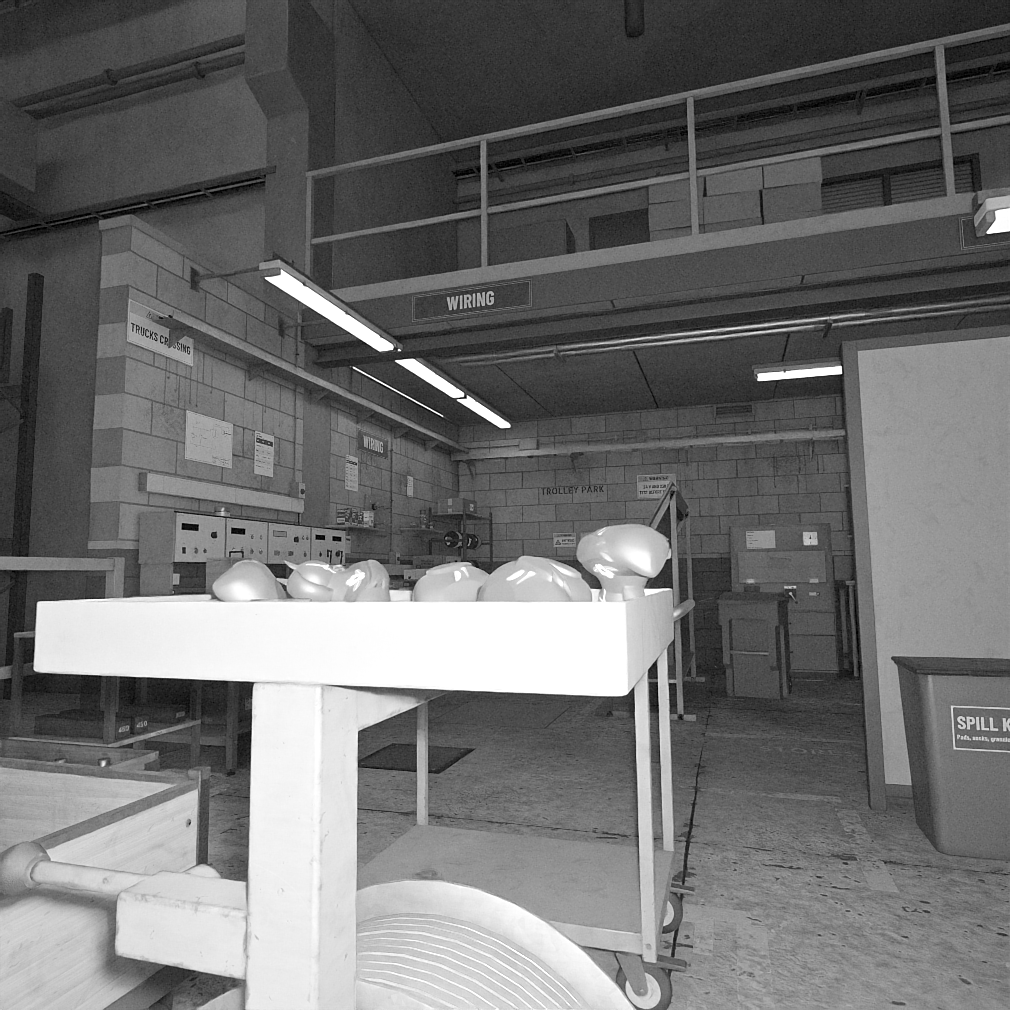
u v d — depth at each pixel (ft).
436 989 1.743
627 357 19.811
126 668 1.558
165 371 13.565
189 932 1.466
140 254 13.097
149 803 4.069
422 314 16.978
